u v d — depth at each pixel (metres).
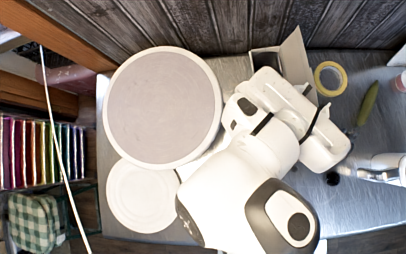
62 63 1.193
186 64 0.599
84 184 1.636
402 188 0.608
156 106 0.604
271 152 0.291
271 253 0.235
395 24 0.502
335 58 0.686
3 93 1.104
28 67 1.330
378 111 0.647
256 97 0.370
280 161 0.294
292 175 0.684
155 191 0.727
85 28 0.540
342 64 0.681
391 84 0.643
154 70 0.613
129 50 0.705
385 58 0.653
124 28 0.570
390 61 0.619
